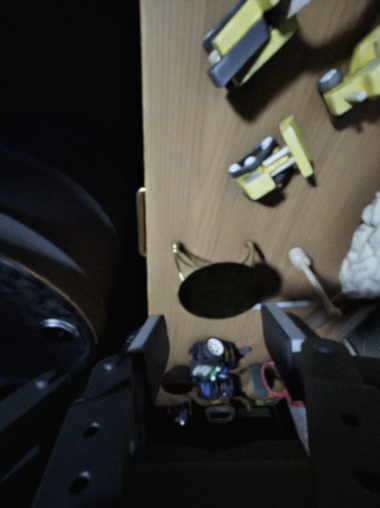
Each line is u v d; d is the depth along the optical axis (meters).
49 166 0.553
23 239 0.400
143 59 0.178
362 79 0.167
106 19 0.770
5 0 0.735
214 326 0.432
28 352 0.588
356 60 0.173
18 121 0.711
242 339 0.467
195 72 0.184
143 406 0.075
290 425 1.760
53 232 0.465
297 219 0.280
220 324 0.428
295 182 0.248
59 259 0.441
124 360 0.071
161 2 0.158
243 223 0.281
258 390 0.504
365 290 0.260
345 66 0.184
